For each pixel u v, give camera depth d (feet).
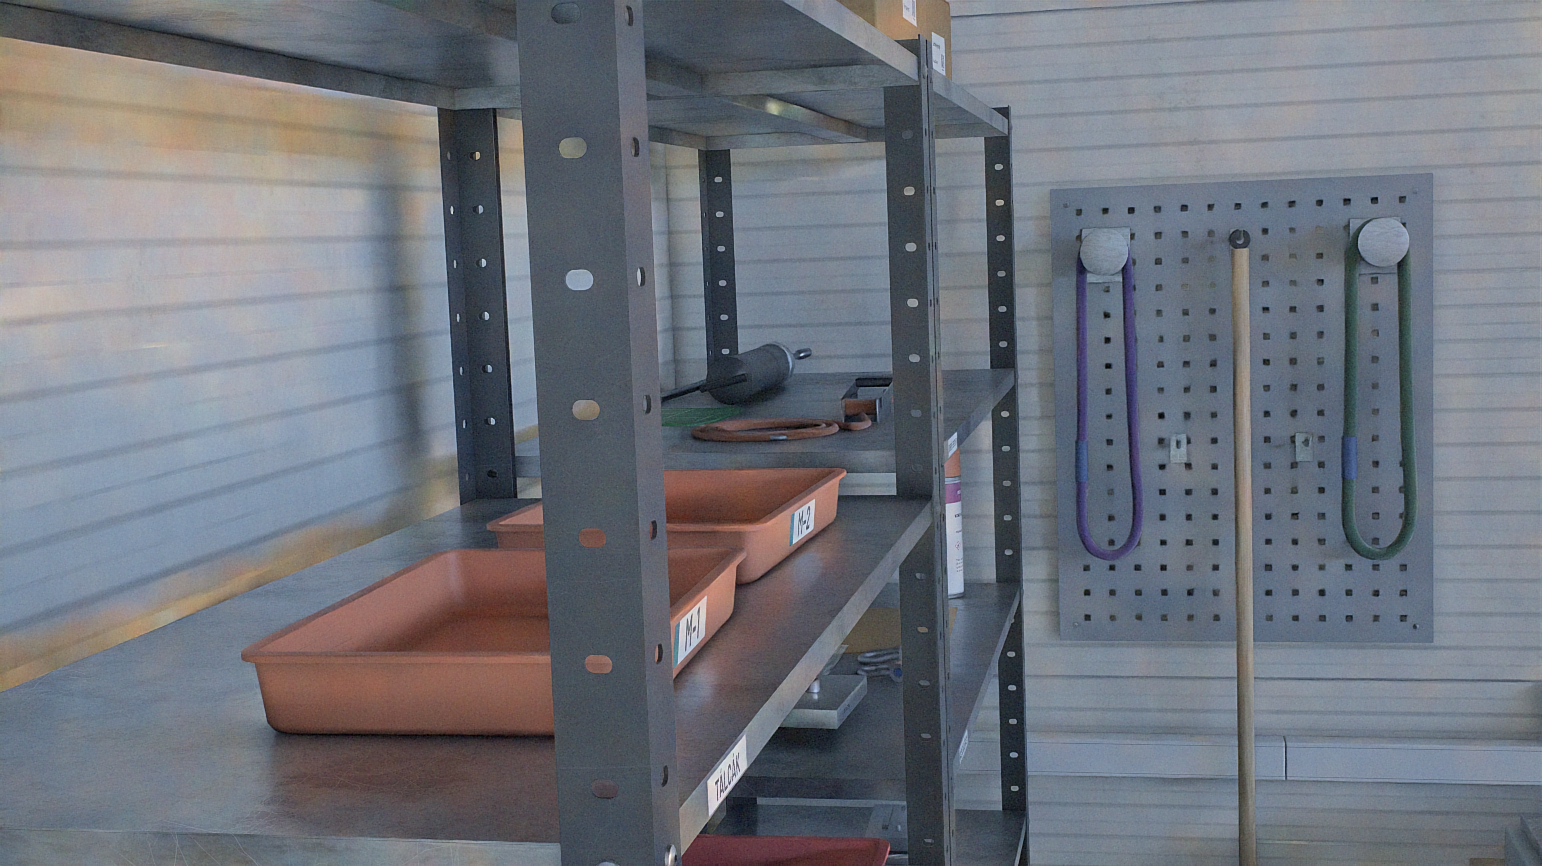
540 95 2.356
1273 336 8.764
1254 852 8.843
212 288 4.835
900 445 5.637
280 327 5.202
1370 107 8.617
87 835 2.620
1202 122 8.774
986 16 8.937
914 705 5.721
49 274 4.120
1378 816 8.978
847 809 9.208
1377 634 8.824
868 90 6.513
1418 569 8.753
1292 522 8.844
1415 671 8.869
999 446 8.904
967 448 9.176
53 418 4.126
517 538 4.364
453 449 6.464
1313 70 8.648
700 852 5.273
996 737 9.184
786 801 9.569
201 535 4.759
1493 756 8.711
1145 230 8.825
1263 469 8.842
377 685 3.033
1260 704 9.033
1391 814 8.965
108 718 3.251
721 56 5.102
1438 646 8.834
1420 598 8.766
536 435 7.328
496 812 2.624
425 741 3.018
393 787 2.766
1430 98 8.560
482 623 3.902
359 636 3.499
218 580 4.836
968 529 9.219
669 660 2.531
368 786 2.776
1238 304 8.586
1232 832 9.131
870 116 7.960
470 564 4.008
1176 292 8.830
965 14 8.939
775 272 9.265
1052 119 8.911
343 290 5.613
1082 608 9.091
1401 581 8.774
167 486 4.600
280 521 5.187
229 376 4.911
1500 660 8.782
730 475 5.239
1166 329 8.858
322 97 5.487
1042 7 8.863
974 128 8.750
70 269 4.200
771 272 9.269
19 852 2.645
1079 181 8.921
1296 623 8.894
